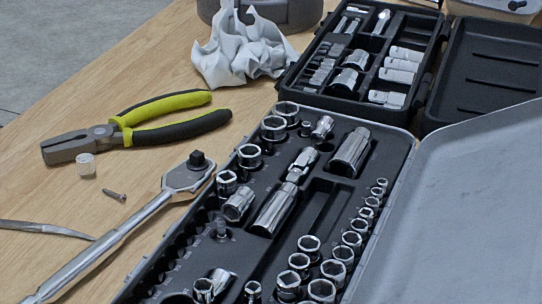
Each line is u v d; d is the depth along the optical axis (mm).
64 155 619
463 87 731
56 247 534
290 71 709
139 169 621
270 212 536
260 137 649
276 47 770
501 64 777
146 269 495
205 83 753
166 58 798
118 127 658
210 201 566
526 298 405
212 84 736
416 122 700
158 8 3145
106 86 741
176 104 695
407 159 604
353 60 729
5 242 537
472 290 438
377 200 549
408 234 540
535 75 758
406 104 661
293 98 679
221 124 678
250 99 728
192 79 759
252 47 758
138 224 545
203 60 747
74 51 2772
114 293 497
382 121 657
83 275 501
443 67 726
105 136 635
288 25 849
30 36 2871
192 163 599
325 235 540
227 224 535
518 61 780
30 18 3016
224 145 656
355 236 516
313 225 540
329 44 770
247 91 741
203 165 600
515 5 908
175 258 522
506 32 828
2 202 577
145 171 618
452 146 629
